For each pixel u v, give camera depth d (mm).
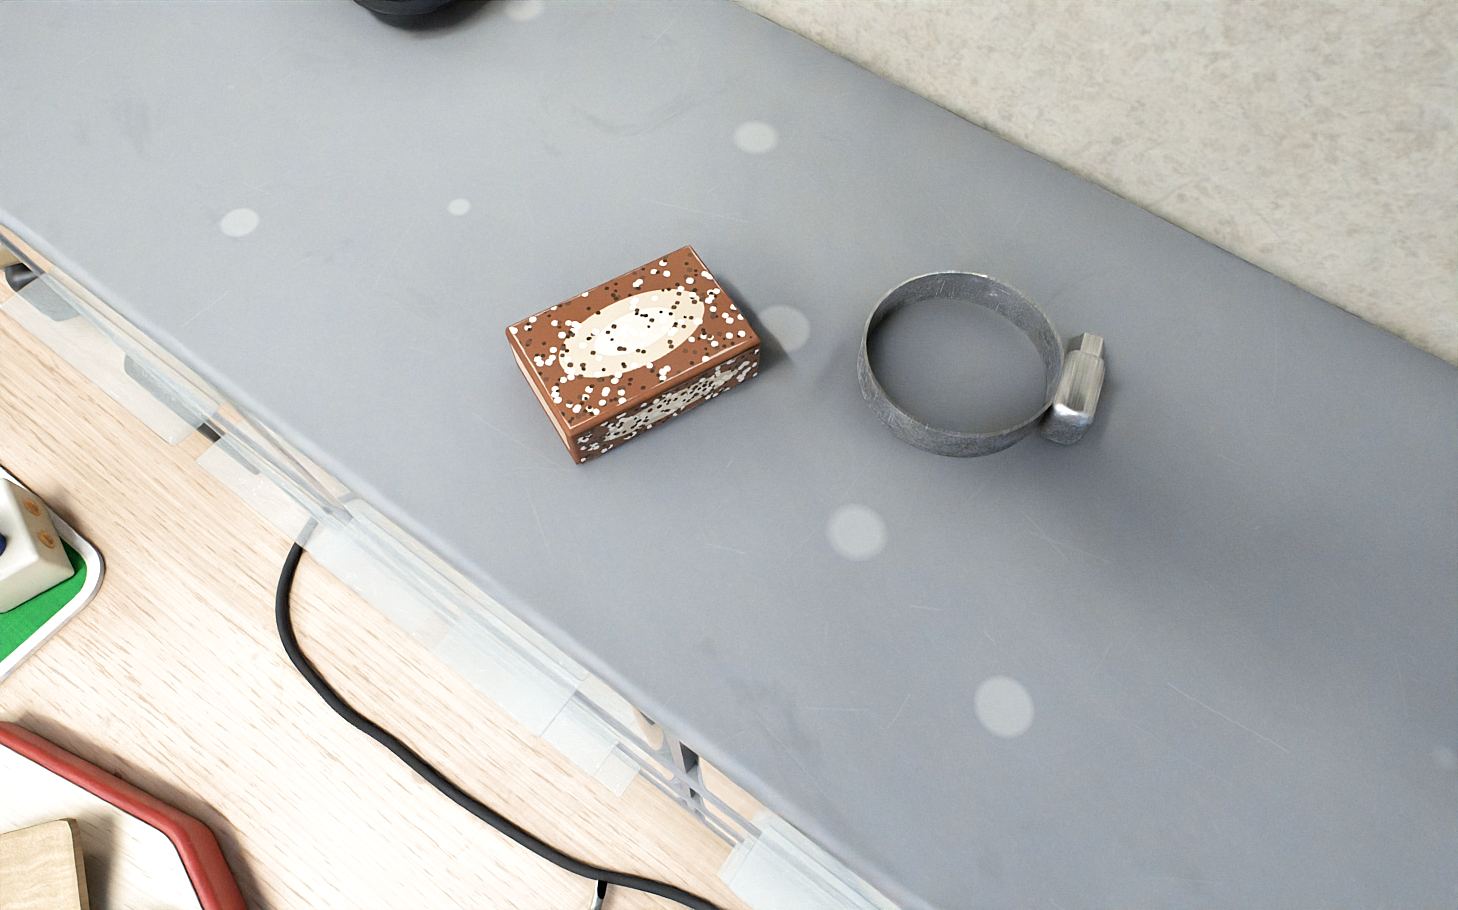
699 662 147
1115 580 157
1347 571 160
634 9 222
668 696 144
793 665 147
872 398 167
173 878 365
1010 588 155
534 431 165
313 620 448
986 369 177
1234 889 134
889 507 162
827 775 139
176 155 193
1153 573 158
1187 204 200
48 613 439
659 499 160
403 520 157
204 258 180
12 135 193
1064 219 196
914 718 144
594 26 219
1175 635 153
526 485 160
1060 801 139
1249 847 137
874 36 216
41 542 433
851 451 167
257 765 415
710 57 215
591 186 194
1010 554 158
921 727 144
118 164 191
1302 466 170
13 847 354
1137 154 198
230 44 210
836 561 156
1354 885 136
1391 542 163
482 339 174
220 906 365
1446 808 141
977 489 164
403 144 198
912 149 204
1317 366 181
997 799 139
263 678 433
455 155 197
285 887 392
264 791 410
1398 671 152
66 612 440
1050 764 142
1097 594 156
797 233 191
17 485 447
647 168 198
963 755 142
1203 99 179
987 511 162
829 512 161
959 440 160
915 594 154
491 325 176
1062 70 193
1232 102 176
